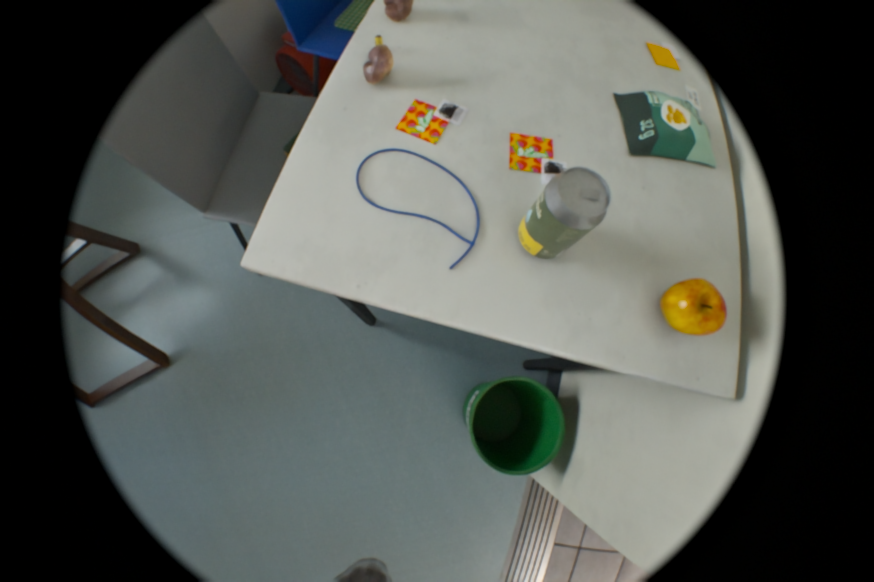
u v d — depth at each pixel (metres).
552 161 0.426
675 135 0.403
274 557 0.921
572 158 0.431
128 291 1.117
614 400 0.684
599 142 0.439
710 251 0.404
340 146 0.426
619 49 0.494
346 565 0.925
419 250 0.393
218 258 1.156
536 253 0.373
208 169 0.696
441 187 0.414
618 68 0.481
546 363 0.892
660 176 0.430
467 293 0.381
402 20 0.491
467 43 0.480
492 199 0.411
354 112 0.440
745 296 0.409
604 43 0.496
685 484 0.419
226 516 0.946
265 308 1.116
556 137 0.438
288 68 1.159
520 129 0.440
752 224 0.414
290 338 1.093
